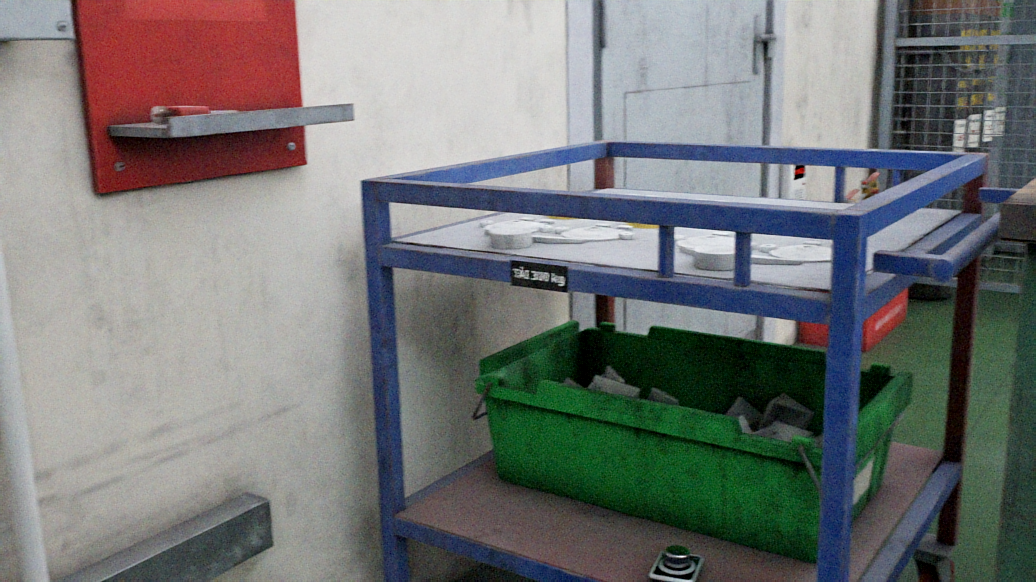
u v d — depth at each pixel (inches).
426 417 71.07
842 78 139.97
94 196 48.06
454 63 69.35
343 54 60.56
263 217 56.81
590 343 75.15
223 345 55.45
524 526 59.30
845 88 141.56
